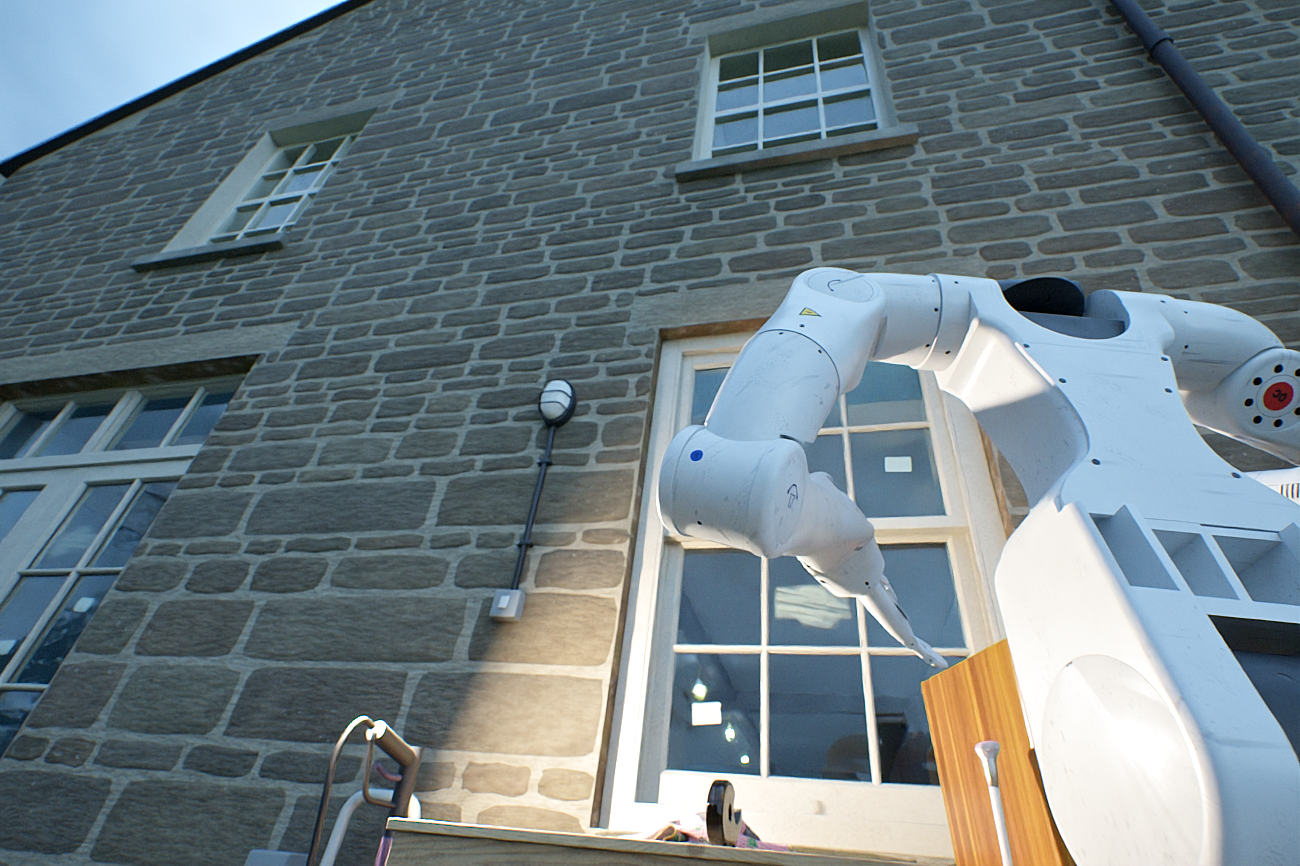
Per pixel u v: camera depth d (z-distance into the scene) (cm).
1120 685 36.4
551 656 165.0
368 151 387.1
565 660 163.5
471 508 200.7
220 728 175.1
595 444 205.2
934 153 255.6
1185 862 31.0
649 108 335.9
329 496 218.6
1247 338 62.1
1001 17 307.0
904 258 223.0
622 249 265.8
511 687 162.5
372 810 152.2
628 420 207.5
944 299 61.9
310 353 272.7
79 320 341.0
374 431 233.2
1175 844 31.6
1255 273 185.6
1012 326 58.5
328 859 133.2
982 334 59.9
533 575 181.2
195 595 206.2
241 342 290.8
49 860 163.8
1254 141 206.0
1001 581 50.5
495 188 322.0
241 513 223.8
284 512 219.0
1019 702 93.1
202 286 332.6
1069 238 210.5
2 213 475.8
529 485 200.9
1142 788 34.1
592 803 142.8
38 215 454.3
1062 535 43.2
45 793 175.3
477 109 386.5
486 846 87.3
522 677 163.6
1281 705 32.2
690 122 316.2
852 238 235.9
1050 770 42.1
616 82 364.0
